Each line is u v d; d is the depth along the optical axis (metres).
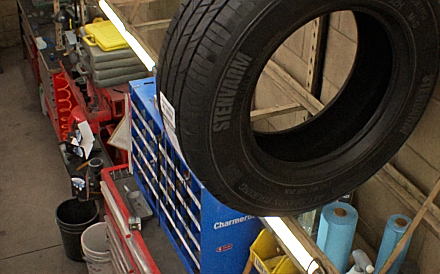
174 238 2.703
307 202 1.632
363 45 1.724
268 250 2.311
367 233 2.150
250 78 1.314
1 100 5.958
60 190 4.797
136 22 4.274
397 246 1.387
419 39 1.490
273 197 1.555
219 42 1.241
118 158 4.072
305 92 2.295
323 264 1.539
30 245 4.247
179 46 1.334
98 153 3.784
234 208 1.542
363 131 1.642
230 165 1.422
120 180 3.106
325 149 1.865
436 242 1.799
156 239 2.750
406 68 1.554
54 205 4.638
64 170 5.023
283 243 2.125
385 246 1.833
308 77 2.260
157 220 2.860
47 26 5.312
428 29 1.482
